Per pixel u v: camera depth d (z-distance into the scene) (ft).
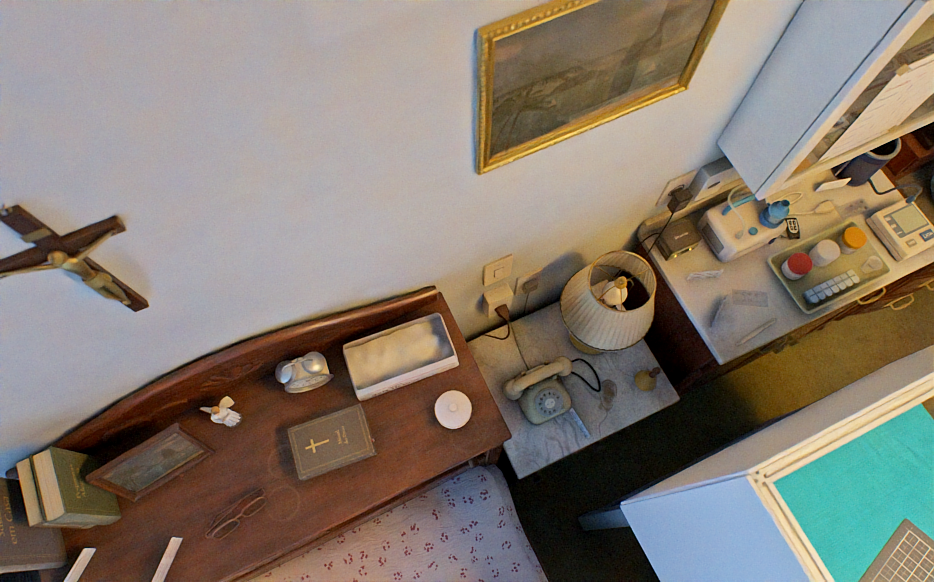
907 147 5.892
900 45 3.224
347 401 4.543
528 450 5.771
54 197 2.378
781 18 3.600
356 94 2.599
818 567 2.597
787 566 2.713
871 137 4.504
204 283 3.341
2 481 3.906
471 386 4.578
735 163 4.648
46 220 2.461
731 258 5.506
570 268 5.890
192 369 3.991
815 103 3.739
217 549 4.204
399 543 5.361
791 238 5.698
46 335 3.128
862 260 5.625
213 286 3.405
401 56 2.525
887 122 4.352
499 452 5.278
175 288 3.264
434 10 2.396
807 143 3.935
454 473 5.279
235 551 4.199
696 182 5.231
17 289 2.737
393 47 2.465
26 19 1.777
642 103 3.645
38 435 4.045
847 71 3.446
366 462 4.393
